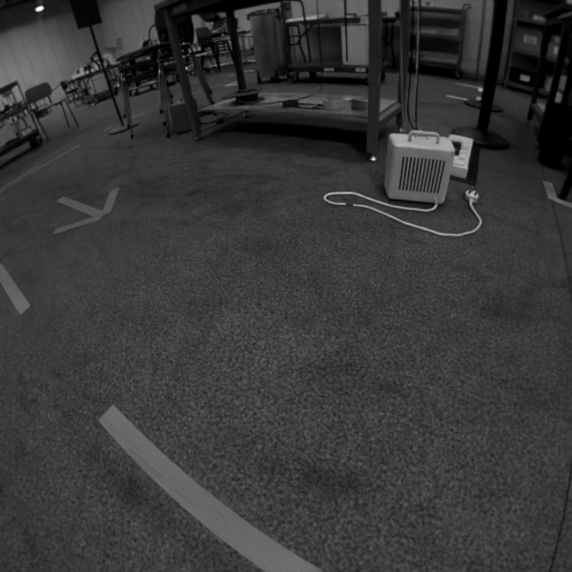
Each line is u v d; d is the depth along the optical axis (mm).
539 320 570
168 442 503
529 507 329
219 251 878
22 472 456
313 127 1628
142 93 4686
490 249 756
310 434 492
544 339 534
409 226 864
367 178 1103
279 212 989
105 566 344
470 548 314
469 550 312
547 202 904
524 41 2273
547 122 1182
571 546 259
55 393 592
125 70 1672
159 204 1154
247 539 379
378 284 715
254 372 592
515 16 2084
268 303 715
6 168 2674
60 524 390
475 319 605
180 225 1013
